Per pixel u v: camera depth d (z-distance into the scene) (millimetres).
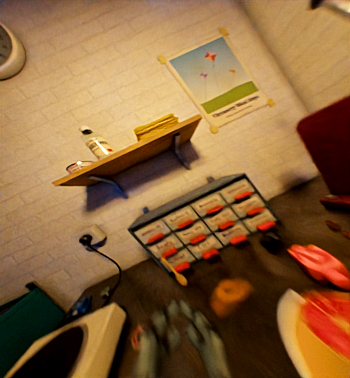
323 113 257
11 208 492
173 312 167
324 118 261
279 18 429
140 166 509
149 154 444
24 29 446
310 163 552
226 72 498
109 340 238
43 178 491
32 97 465
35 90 464
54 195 498
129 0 459
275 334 172
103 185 506
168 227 420
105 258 531
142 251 539
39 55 456
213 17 481
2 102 461
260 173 542
